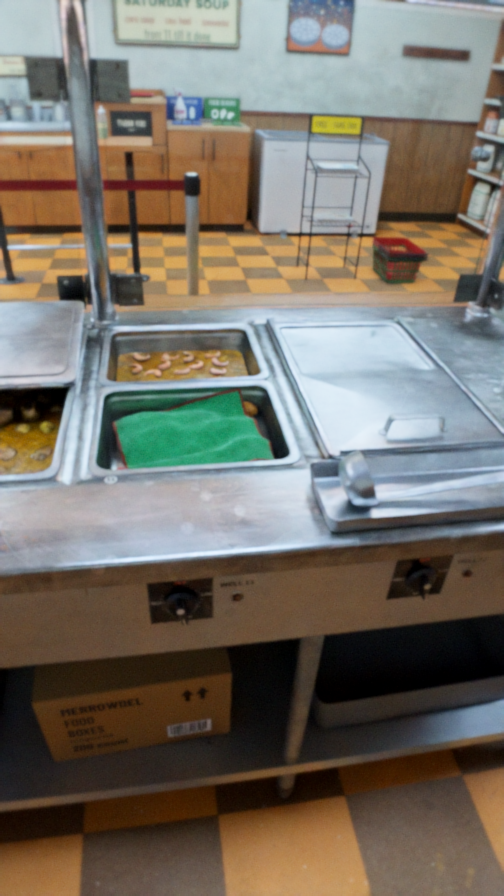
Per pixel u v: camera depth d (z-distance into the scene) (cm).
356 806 126.9
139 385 101.0
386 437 89.0
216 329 124.3
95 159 104.9
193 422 98.0
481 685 121.5
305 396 97.6
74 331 108.7
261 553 69.4
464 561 83.2
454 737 122.2
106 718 107.9
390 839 121.4
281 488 79.3
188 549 68.9
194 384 102.2
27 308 112.0
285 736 112.1
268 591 80.1
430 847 120.2
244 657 137.1
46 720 104.2
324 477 81.2
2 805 107.8
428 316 135.6
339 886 113.6
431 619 91.2
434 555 74.9
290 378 105.9
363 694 129.8
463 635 144.3
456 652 140.0
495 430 92.1
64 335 106.9
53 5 448.8
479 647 141.3
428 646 141.2
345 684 131.7
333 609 85.2
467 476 83.2
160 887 112.2
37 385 98.0
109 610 77.3
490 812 126.4
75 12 90.4
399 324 128.9
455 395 101.3
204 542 70.0
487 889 113.6
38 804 109.7
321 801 127.6
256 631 85.5
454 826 123.8
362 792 129.5
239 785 129.9
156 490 77.8
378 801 128.0
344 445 86.7
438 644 141.8
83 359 109.3
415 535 72.6
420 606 88.4
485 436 90.5
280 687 130.8
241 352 126.0
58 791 109.6
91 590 74.3
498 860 118.2
